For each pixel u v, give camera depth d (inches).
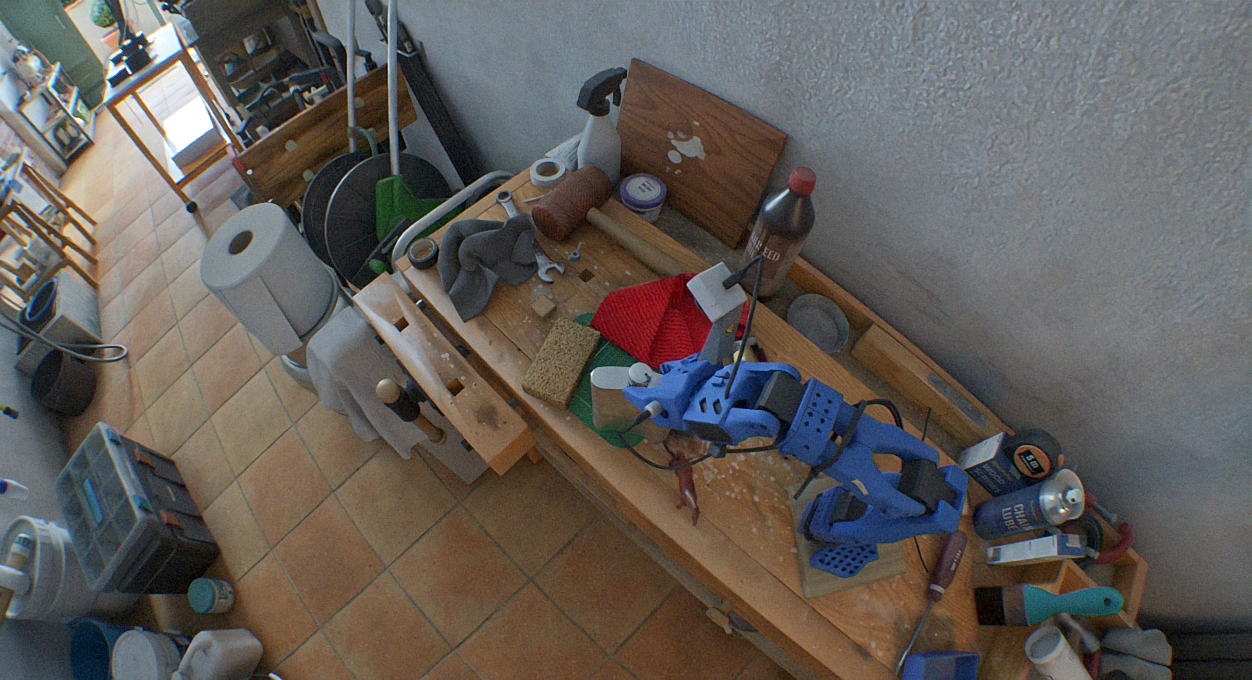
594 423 21.96
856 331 27.18
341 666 41.17
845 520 14.70
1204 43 6.23
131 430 54.10
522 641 44.28
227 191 82.03
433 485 53.14
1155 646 11.39
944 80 15.13
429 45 45.20
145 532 35.21
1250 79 5.46
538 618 45.67
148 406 56.46
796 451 11.80
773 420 11.68
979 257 19.02
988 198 16.87
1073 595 11.30
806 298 27.49
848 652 16.61
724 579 18.76
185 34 58.93
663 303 24.73
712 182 28.52
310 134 45.93
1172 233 10.33
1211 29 5.80
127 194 85.78
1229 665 10.25
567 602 46.65
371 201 41.13
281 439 55.20
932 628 16.68
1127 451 16.08
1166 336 12.17
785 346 24.64
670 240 28.29
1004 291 18.78
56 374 53.35
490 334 25.03
